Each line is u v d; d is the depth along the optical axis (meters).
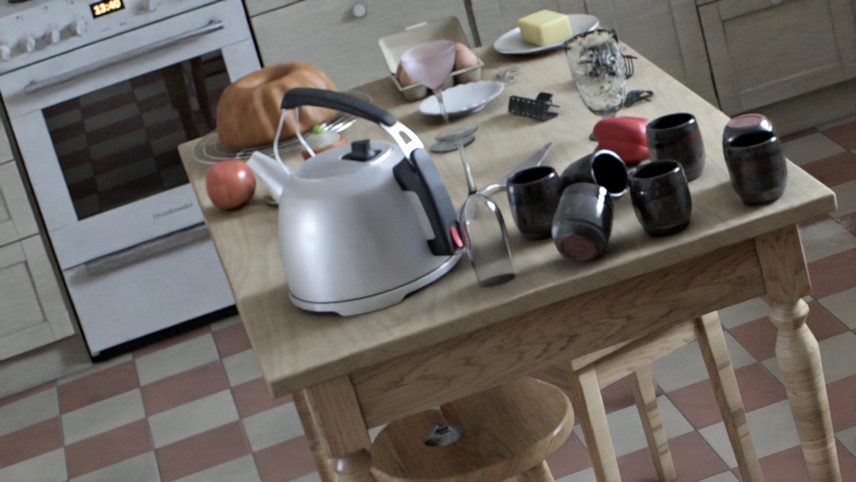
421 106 3.685
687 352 4.492
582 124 3.471
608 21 5.244
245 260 3.245
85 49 4.831
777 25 5.400
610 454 3.550
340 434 2.917
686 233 2.940
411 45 3.952
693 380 4.365
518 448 3.195
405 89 3.778
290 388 2.810
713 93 5.406
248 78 3.781
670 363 4.462
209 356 5.066
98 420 4.869
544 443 3.203
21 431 4.918
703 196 3.054
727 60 5.385
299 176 2.936
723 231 2.930
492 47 4.017
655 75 3.627
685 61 5.350
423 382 2.935
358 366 2.830
